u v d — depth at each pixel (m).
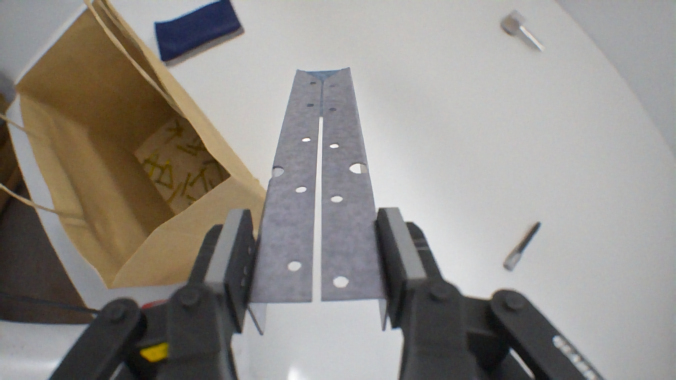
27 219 1.282
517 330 0.066
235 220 0.101
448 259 0.498
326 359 0.464
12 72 0.472
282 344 0.463
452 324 0.069
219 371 0.051
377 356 0.469
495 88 0.551
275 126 0.514
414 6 0.568
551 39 0.582
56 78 0.261
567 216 0.523
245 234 0.101
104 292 0.453
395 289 0.090
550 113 0.552
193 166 0.495
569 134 0.549
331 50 0.541
